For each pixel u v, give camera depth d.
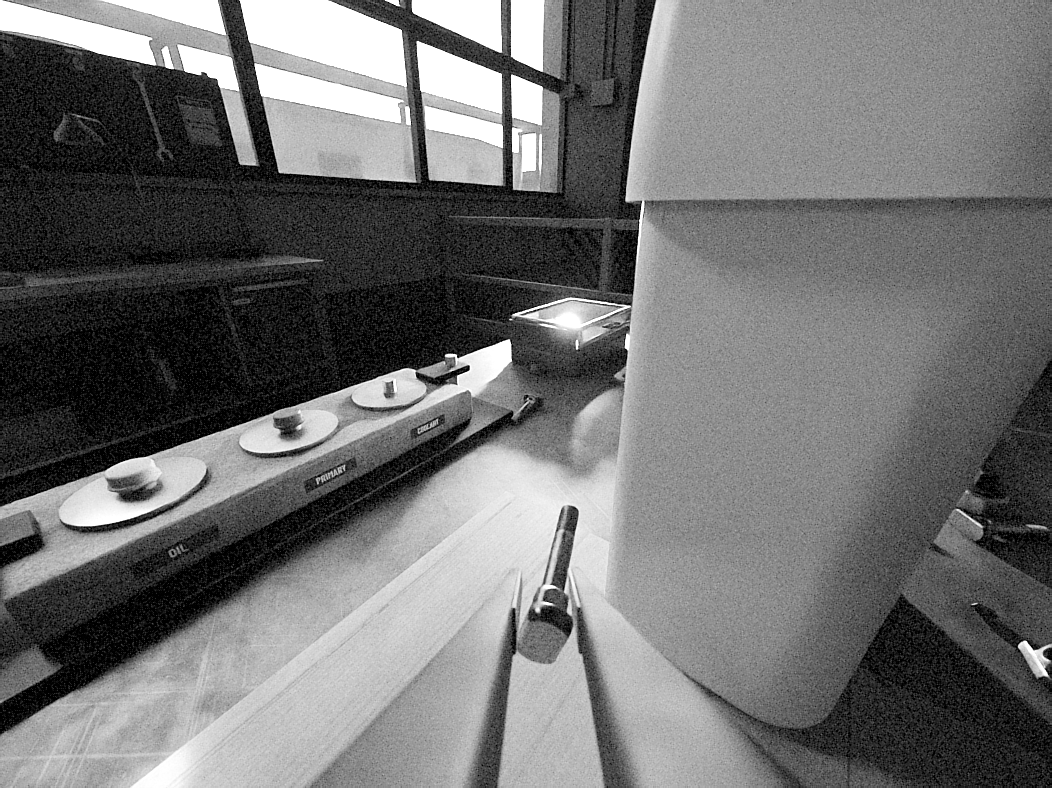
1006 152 0.093
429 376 0.514
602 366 0.735
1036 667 0.242
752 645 0.198
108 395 2.199
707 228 0.144
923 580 0.311
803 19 0.108
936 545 0.344
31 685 0.227
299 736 0.213
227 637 0.265
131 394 2.274
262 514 0.331
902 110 0.100
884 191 0.106
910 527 0.146
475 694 0.084
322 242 2.894
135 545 0.268
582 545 0.336
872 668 0.250
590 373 0.703
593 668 0.098
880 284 0.121
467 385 0.650
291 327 2.207
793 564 0.170
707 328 0.157
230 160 2.299
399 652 0.253
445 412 0.474
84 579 0.251
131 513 0.285
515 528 0.353
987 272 0.108
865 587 0.161
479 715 0.077
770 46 0.113
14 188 1.787
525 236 4.693
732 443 0.167
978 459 0.139
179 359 2.407
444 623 0.271
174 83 2.044
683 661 0.232
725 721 0.073
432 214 3.585
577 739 0.212
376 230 3.200
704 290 0.152
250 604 0.287
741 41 0.116
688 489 0.188
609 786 0.076
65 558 0.254
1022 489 0.415
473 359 0.764
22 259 1.818
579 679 0.240
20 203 1.810
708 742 0.068
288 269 2.090
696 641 0.220
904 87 0.099
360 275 3.188
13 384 1.925
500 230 4.333
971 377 0.119
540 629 0.148
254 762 0.202
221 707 0.228
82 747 0.210
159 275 1.697
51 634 0.245
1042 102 0.088
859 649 0.182
